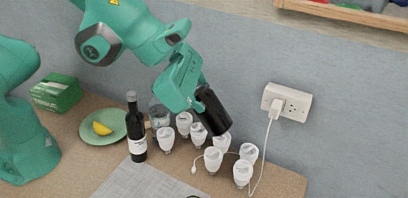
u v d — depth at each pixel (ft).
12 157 2.657
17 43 2.380
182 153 3.114
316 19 2.061
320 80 2.319
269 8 2.173
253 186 2.821
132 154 2.927
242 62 2.566
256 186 2.741
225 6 2.329
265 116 2.805
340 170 2.762
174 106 1.855
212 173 2.853
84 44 1.857
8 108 2.353
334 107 2.401
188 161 3.035
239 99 2.833
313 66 2.278
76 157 3.046
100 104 3.689
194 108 2.055
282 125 2.771
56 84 3.643
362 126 2.383
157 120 2.925
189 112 3.295
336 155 2.680
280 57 2.365
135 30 1.815
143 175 2.885
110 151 3.115
